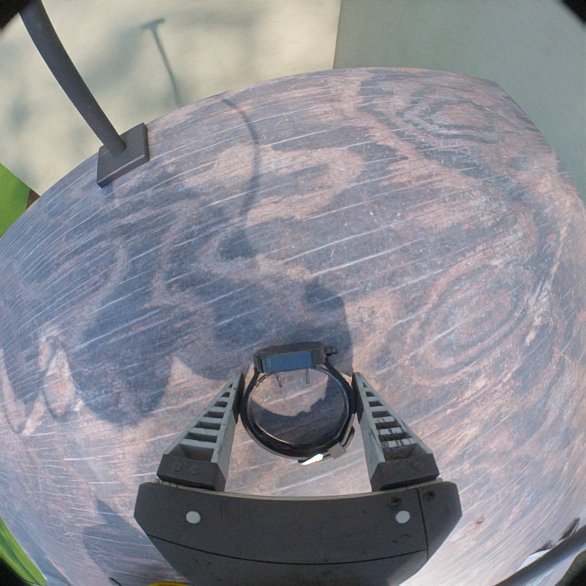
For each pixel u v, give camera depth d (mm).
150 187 206
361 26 592
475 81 264
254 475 161
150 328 181
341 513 76
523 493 146
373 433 118
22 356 170
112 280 188
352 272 191
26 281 187
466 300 188
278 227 197
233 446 165
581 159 230
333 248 194
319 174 208
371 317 185
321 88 234
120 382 172
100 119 151
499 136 233
